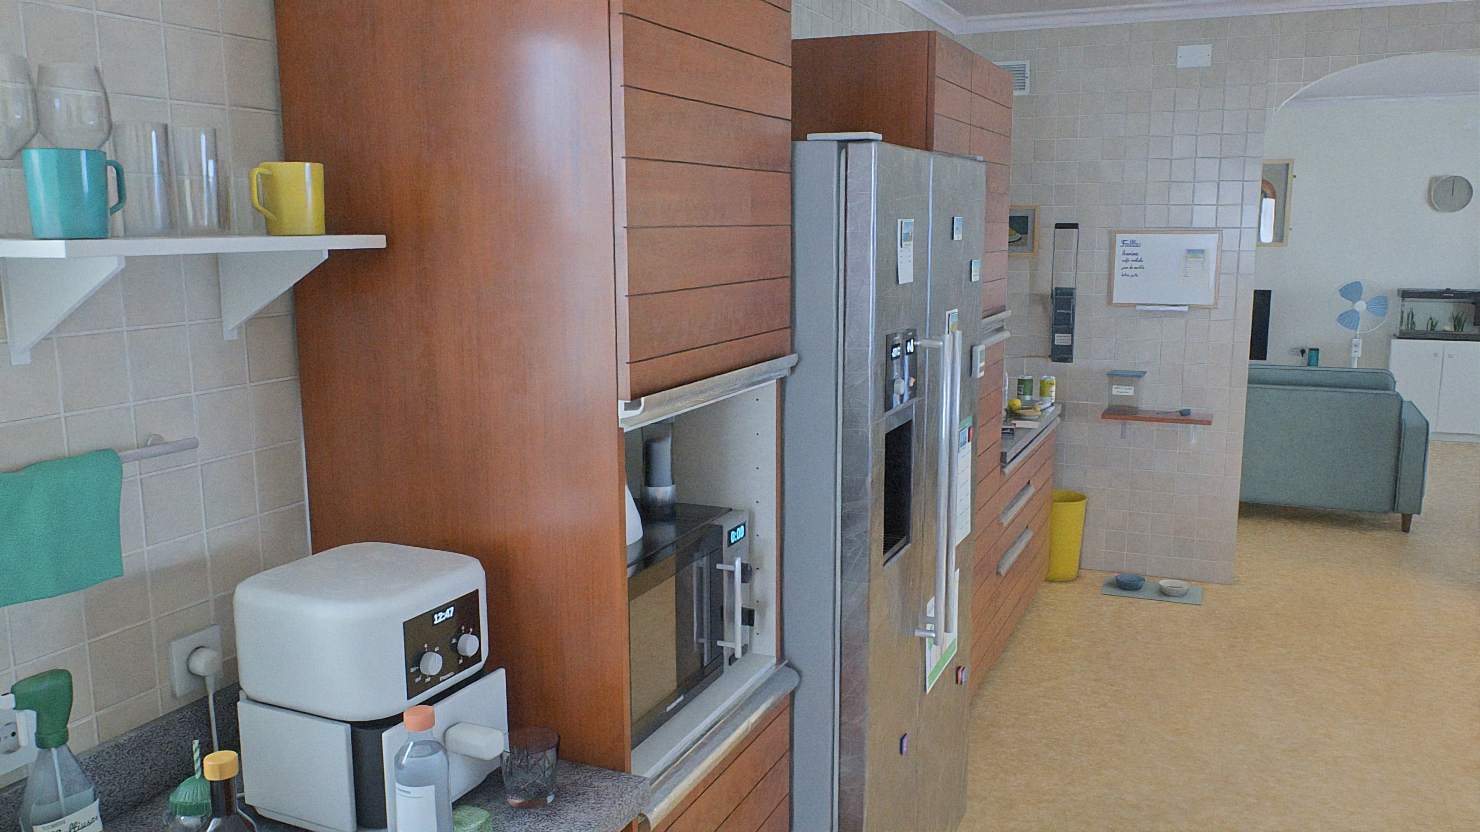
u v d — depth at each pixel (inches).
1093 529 219.34
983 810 130.62
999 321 153.97
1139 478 214.56
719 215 71.41
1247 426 252.86
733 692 80.77
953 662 113.50
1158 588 208.47
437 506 68.93
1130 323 210.88
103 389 60.28
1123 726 152.15
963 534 113.24
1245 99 197.85
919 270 92.83
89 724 60.81
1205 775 138.67
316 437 71.79
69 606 59.32
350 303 69.09
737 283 74.61
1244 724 152.63
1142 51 202.98
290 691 58.27
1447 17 184.74
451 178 64.89
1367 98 349.88
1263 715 155.37
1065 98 209.18
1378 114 350.81
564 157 61.87
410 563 63.14
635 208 61.81
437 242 65.94
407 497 69.71
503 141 63.19
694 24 66.68
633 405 63.84
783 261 81.49
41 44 56.06
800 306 84.57
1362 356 362.73
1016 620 178.08
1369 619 192.45
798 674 89.37
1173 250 205.79
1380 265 356.88
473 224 64.80
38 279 54.35
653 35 62.37
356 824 58.43
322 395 71.06
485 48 62.72
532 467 65.81
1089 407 216.10
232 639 69.13
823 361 84.54
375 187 67.04
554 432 64.86
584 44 60.36
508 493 66.75
